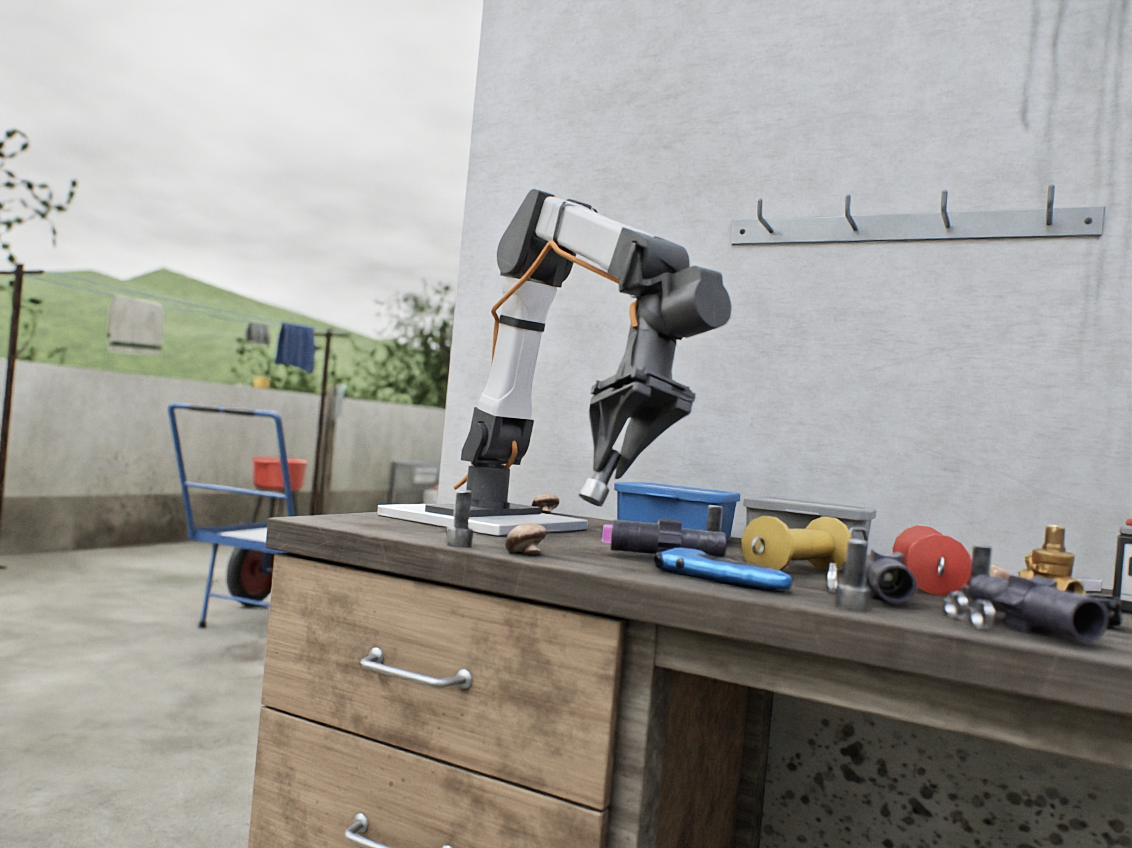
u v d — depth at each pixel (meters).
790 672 0.852
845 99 1.387
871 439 1.346
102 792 2.226
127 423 5.814
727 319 0.973
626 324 1.548
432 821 1.009
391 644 1.048
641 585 0.893
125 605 4.235
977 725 0.773
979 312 1.283
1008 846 1.236
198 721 2.781
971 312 1.288
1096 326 1.213
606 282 1.571
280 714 1.127
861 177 1.370
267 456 6.892
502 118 1.691
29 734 2.555
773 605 0.830
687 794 1.123
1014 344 1.260
